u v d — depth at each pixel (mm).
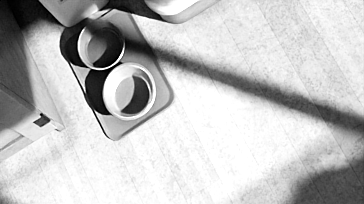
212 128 1483
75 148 1510
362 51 1484
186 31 1546
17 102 1193
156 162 1480
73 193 1486
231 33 1531
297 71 1491
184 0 1392
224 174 1455
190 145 1480
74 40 1572
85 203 1477
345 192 1415
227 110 1489
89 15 1577
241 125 1477
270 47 1512
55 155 1512
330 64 1485
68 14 1509
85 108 1531
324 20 1512
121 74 1519
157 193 1463
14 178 1511
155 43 1548
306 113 1466
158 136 1494
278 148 1455
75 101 1538
